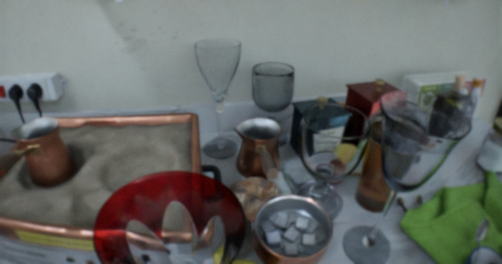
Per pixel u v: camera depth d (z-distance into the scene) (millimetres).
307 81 574
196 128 382
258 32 526
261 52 541
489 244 176
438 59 591
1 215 200
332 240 291
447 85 476
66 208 239
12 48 487
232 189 378
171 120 425
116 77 534
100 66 522
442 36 567
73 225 219
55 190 264
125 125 422
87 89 538
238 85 563
